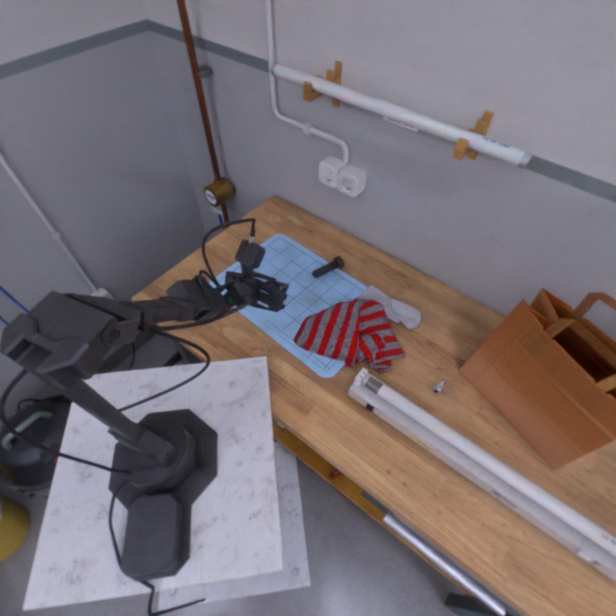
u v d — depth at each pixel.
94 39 1.038
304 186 1.171
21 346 0.374
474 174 0.804
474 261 0.954
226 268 1.076
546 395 0.712
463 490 0.738
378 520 1.281
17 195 1.090
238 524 0.665
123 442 0.611
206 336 0.938
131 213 1.439
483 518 0.709
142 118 1.273
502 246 0.876
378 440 0.794
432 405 0.843
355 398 0.839
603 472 0.763
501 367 0.790
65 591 0.601
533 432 0.772
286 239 1.148
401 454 0.777
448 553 0.690
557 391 0.687
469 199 0.850
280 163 1.170
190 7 0.984
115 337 0.396
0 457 1.177
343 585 1.330
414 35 0.699
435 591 1.324
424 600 1.308
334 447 0.783
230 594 1.297
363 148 0.940
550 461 0.761
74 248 1.324
